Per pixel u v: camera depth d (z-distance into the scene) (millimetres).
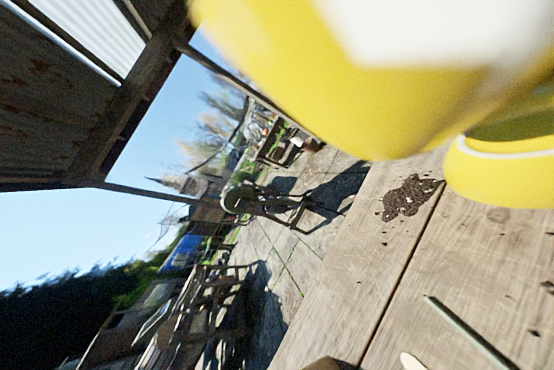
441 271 138
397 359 135
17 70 699
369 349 154
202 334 1178
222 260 3296
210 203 1506
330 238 1112
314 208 1462
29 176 879
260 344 1199
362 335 164
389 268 172
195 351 1142
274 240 1850
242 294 1707
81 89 941
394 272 167
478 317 112
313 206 1492
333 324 195
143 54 1057
